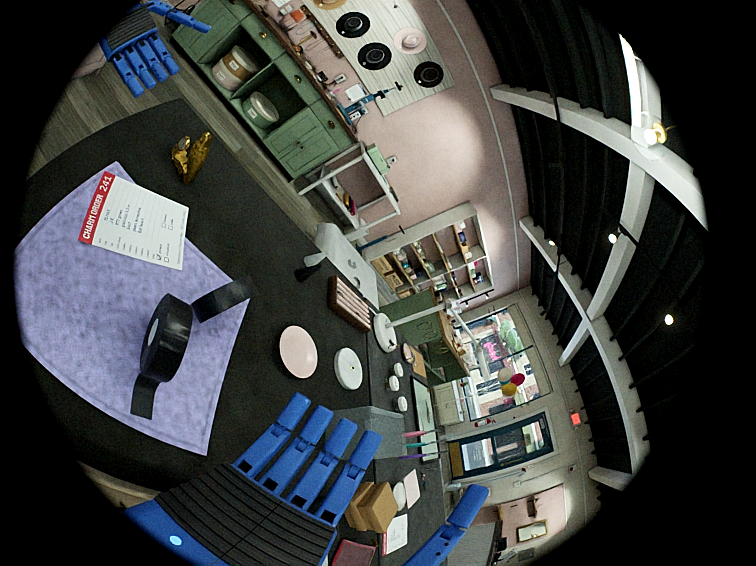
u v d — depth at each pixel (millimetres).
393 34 1758
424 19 1598
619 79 528
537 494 2034
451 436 3484
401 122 2581
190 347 223
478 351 694
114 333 143
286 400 323
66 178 107
